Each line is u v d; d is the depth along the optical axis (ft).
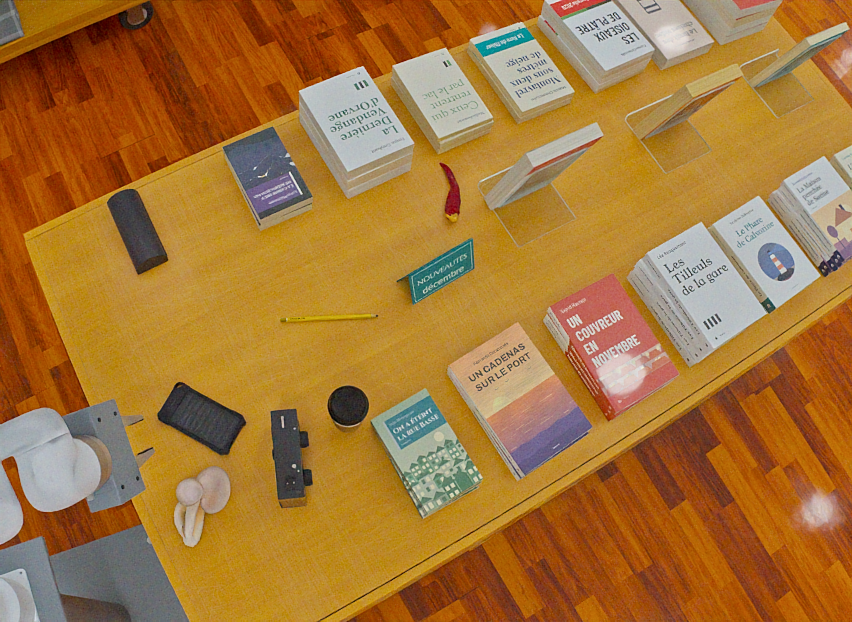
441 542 4.228
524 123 5.320
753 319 4.555
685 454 7.319
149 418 4.303
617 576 6.824
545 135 5.301
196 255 4.702
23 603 3.911
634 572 6.852
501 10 9.146
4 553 4.158
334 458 4.338
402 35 8.834
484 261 4.890
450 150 5.171
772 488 7.277
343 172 4.768
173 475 4.202
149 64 8.342
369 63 8.630
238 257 4.726
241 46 8.550
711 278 4.627
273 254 4.758
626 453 7.264
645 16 5.674
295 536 4.156
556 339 4.723
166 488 4.171
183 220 4.779
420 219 4.953
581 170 5.226
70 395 6.898
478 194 5.067
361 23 8.842
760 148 5.489
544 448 4.337
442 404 4.521
